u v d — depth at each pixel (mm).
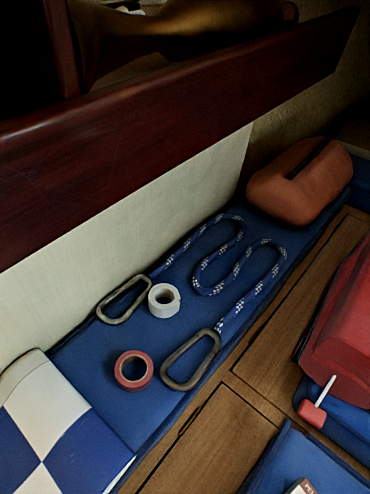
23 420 336
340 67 891
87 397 367
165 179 412
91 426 325
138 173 205
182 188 461
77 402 341
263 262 526
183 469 388
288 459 342
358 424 369
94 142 163
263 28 324
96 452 309
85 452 308
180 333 430
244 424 426
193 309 457
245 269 512
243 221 570
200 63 196
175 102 195
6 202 142
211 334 421
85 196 179
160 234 487
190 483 379
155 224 457
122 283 478
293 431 366
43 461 314
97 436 319
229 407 440
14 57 160
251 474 360
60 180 159
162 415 363
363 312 352
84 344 412
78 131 151
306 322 539
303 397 405
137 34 220
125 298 462
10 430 335
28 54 150
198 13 252
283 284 540
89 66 182
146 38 229
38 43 140
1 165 131
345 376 346
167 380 376
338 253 653
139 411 363
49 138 141
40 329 379
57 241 320
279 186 527
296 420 434
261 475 333
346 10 337
